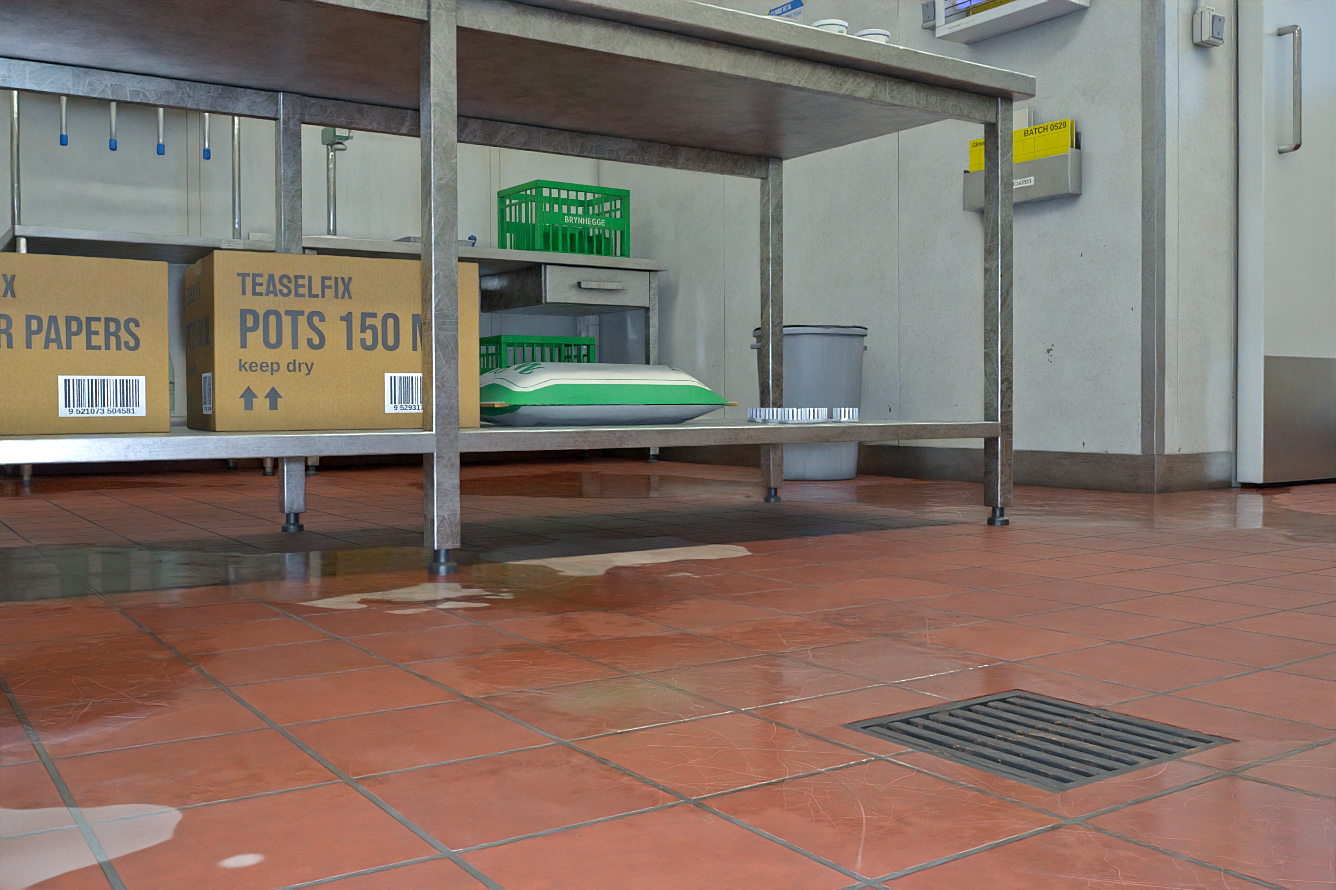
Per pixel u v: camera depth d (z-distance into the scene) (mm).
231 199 4583
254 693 1019
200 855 650
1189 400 3258
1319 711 938
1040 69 3451
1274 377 3334
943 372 3783
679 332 4960
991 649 1189
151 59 2061
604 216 5145
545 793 756
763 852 654
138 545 2097
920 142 3841
